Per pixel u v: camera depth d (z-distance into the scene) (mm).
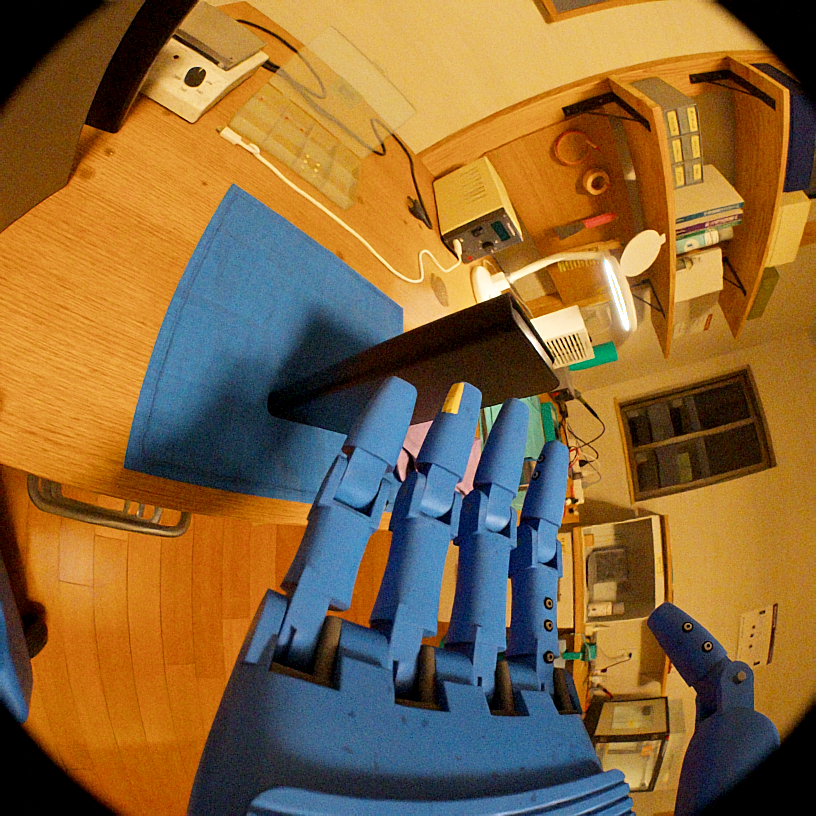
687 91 321
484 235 535
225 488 174
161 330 159
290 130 285
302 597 52
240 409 195
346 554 62
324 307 279
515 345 137
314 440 240
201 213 190
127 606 520
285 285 247
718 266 661
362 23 337
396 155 507
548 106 461
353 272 324
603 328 1256
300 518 214
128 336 142
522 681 56
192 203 184
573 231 720
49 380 101
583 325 662
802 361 1009
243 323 209
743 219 520
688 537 1267
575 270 897
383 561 1290
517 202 695
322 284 282
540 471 105
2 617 150
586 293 990
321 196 309
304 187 289
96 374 124
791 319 959
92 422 119
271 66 267
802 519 841
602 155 534
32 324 93
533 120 498
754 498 1082
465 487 388
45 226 95
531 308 1108
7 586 204
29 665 171
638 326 1220
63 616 372
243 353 205
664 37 245
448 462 88
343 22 331
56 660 303
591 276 913
